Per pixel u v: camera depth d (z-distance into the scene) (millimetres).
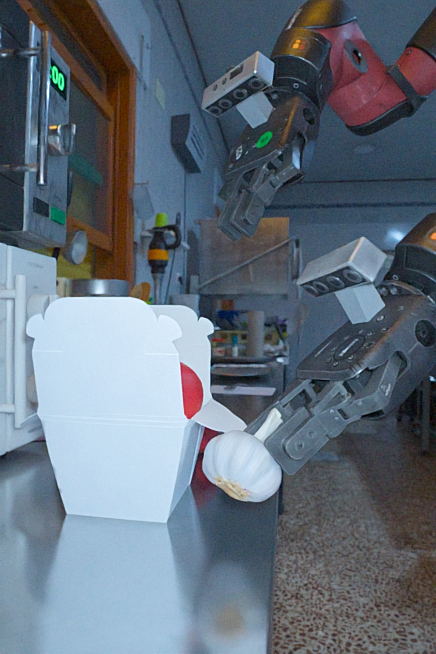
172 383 347
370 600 1530
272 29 3222
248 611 255
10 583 278
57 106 593
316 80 475
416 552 1864
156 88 2462
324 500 2445
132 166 2066
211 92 480
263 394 1086
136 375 349
